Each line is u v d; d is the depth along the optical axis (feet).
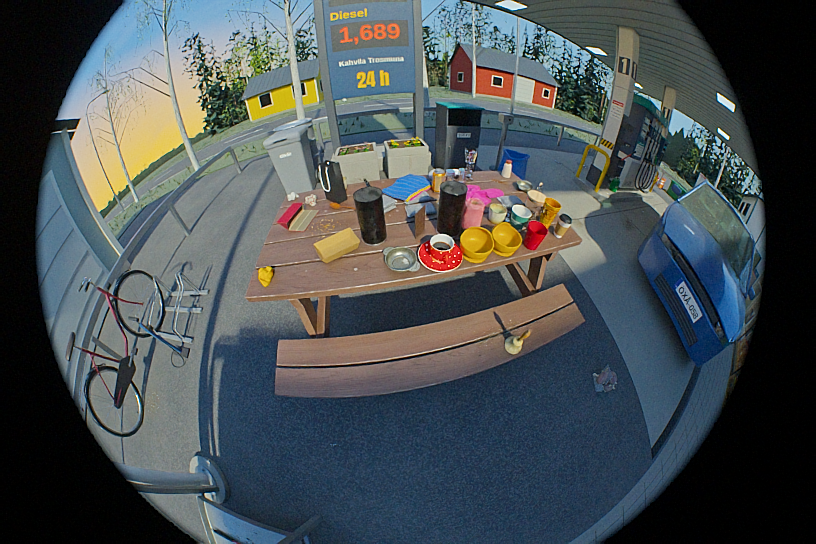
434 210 2.951
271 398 2.775
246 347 3.523
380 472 1.915
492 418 2.523
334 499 1.388
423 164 8.199
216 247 6.082
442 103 7.162
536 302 2.779
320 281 2.161
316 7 4.139
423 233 2.673
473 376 3.194
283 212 3.217
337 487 1.604
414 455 2.166
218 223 7.298
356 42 5.667
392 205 3.081
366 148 7.766
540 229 2.312
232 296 4.535
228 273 5.150
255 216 7.400
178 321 3.621
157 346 2.765
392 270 2.252
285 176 7.339
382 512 1.251
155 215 4.569
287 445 2.103
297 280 2.171
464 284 4.781
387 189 3.407
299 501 1.197
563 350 3.200
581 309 3.817
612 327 3.197
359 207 2.168
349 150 8.340
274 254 2.484
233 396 2.593
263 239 6.285
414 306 4.430
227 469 1.220
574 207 7.110
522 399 2.672
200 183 12.396
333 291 2.102
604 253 5.059
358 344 2.516
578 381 2.583
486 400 2.806
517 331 2.482
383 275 2.206
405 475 1.870
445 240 2.301
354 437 2.416
